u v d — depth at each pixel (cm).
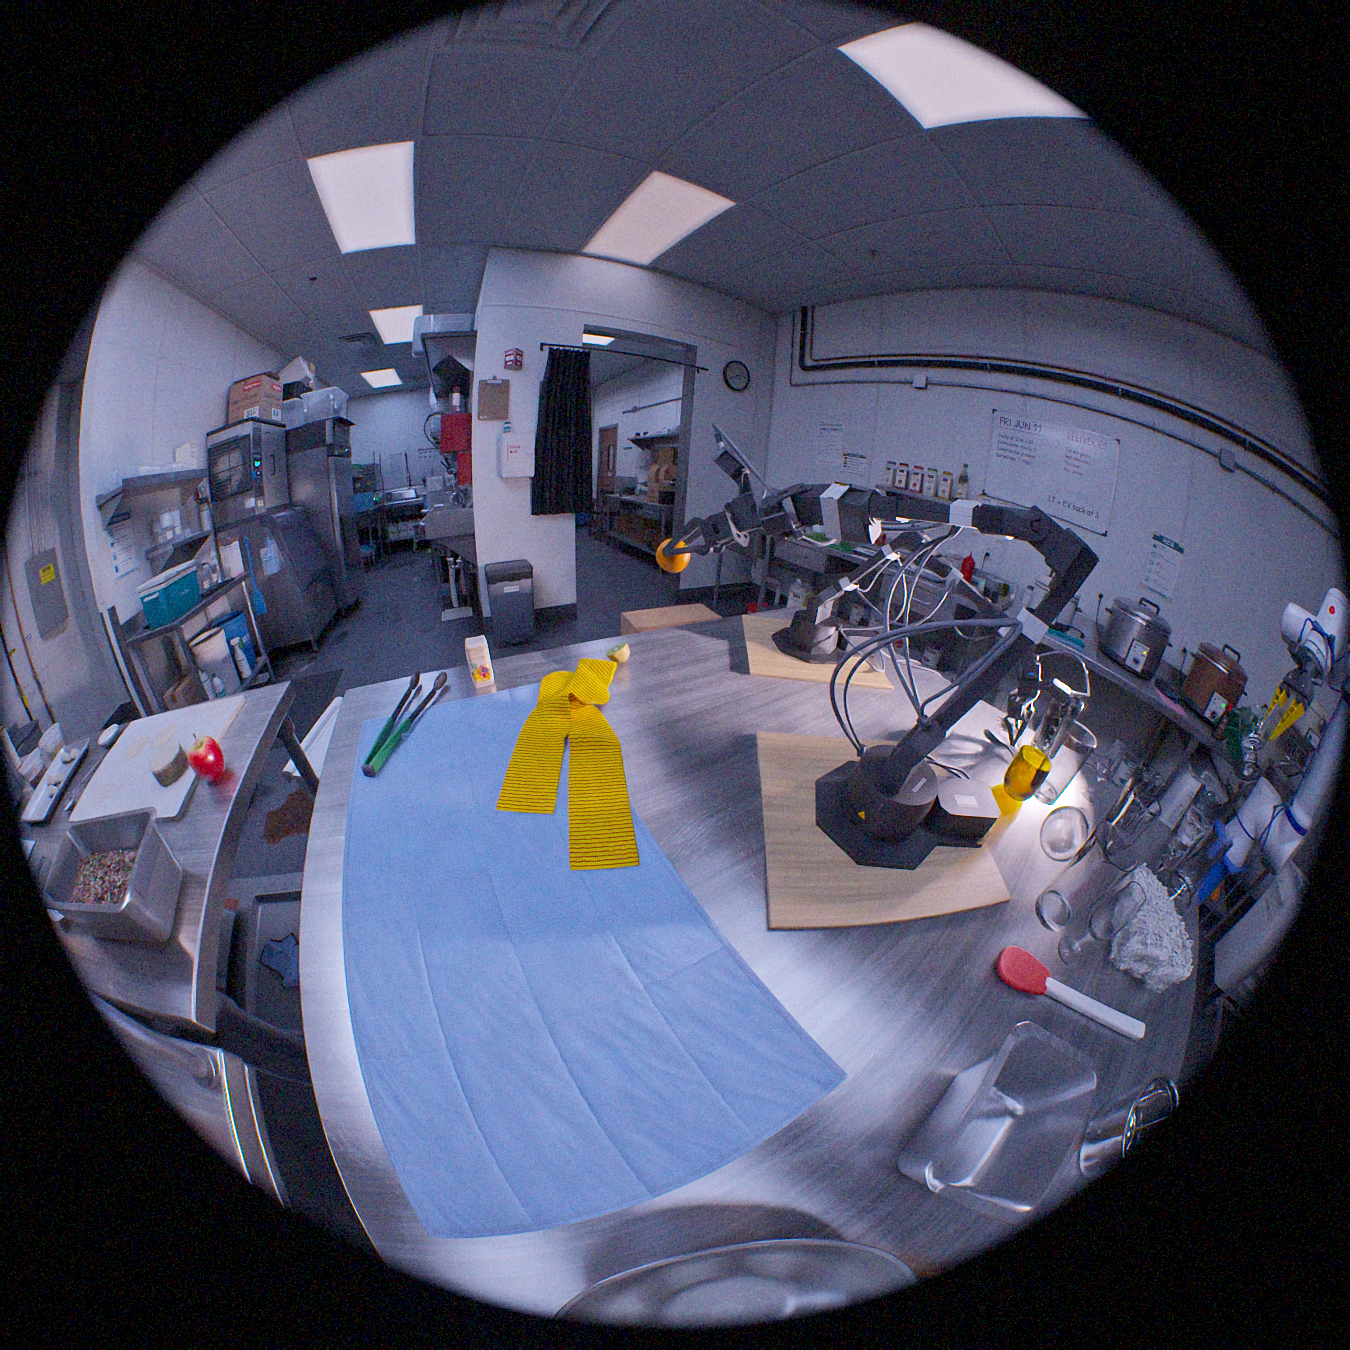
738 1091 17.8
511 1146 10.5
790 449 327.3
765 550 307.0
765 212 122.4
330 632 272.8
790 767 57.2
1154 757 95.3
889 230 107.4
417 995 21.7
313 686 195.1
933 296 155.8
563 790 51.2
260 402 135.0
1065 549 20.7
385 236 94.7
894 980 26.4
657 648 94.0
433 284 181.3
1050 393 121.2
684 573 367.7
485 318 180.1
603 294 209.0
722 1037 23.1
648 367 502.2
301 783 73.5
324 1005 15.9
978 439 178.7
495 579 249.2
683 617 205.6
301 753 60.5
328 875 29.9
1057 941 23.0
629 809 49.1
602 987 27.3
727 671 86.0
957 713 35.3
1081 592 142.8
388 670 227.2
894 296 181.2
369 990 20.0
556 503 272.0
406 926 28.3
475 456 227.8
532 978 27.0
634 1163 10.9
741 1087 18.2
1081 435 113.9
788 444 327.6
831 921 33.6
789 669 86.6
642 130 57.9
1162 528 82.9
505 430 225.6
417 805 44.0
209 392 90.0
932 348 178.6
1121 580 116.2
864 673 87.1
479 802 46.9
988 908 31.5
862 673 87.0
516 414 228.6
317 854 31.8
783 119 42.9
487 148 52.7
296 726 157.1
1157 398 55.6
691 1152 12.2
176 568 77.5
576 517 774.7
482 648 69.1
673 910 36.2
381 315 202.4
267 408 147.4
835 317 233.6
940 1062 16.0
